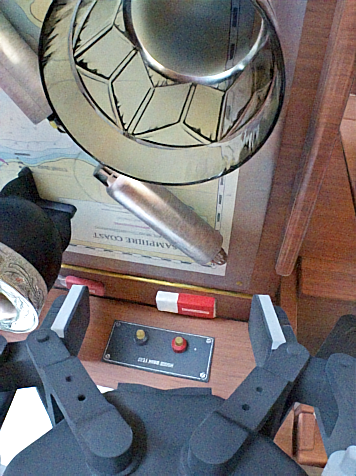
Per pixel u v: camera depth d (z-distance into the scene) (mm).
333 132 195
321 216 395
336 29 163
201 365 367
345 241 370
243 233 307
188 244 280
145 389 119
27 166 302
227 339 389
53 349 131
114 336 391
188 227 274
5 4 205
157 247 343
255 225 297
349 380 121
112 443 89
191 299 383
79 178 300
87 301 178
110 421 95
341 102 182
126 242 347
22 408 299
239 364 370
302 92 210
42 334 136
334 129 194
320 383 129
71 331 150
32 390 310
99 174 253
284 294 349
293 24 184
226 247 323
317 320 410
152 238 335
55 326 145
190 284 375
